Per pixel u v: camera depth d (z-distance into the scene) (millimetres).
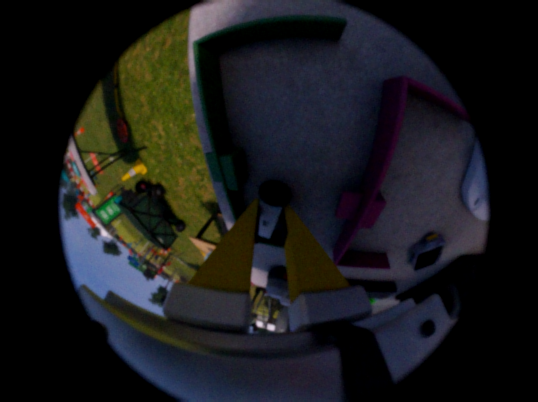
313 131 61
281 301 210
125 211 1218
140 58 380
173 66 491
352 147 61
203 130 74
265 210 84
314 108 54
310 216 102
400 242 96
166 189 1423
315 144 66
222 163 68
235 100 58
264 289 984
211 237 1973
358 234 103
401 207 74
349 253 119
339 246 105
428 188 58
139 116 762
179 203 1552
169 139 910
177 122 790
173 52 414
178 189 1335
